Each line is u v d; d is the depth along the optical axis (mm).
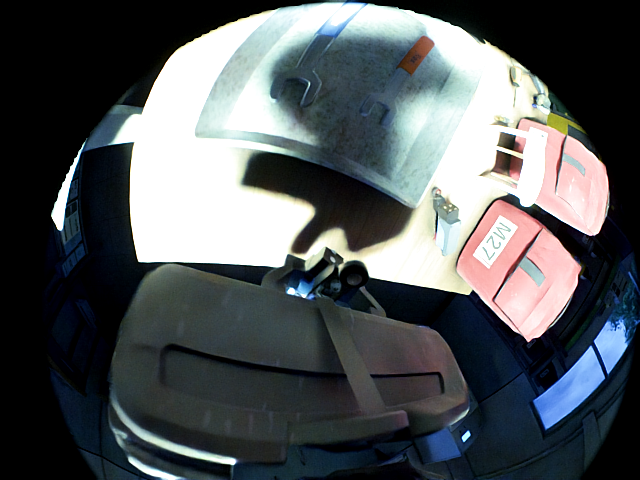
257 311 66
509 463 789
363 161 155
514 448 850
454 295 2152
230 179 130
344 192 182
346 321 87
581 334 403
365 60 52
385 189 150
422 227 249
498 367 1453
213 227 158
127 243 537
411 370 87
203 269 972
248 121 89
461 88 58
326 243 225
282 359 59
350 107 104
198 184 117
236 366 51
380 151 149
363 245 245
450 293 2214
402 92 89
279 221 184
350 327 86
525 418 908
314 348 69
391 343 93
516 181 143
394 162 162
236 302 63
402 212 221
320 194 176
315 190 171
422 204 218
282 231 194
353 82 78
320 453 1288
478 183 203
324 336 75
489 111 86
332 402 60
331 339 76
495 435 1191
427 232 259
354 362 64
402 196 167
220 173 120
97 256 370
